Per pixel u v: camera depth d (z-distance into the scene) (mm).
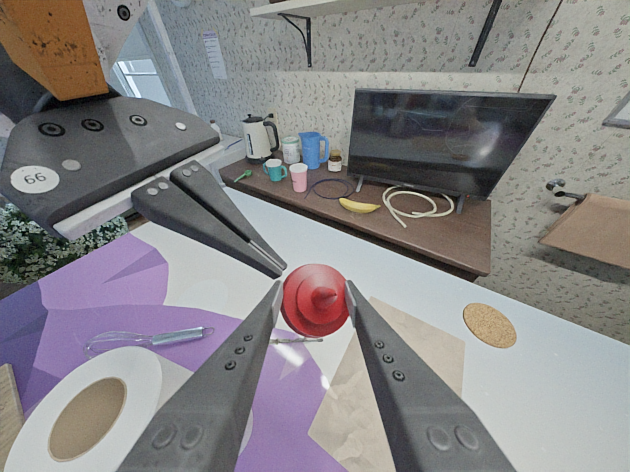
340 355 395
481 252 595
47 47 76
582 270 781
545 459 283
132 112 111
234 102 1301
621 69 489
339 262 571
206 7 1018
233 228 128
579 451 287
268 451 301
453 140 653
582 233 659
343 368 378
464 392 345
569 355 379
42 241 1181
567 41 510
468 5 566
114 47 128
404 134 705
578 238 672
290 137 1101
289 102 1077
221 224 120
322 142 1109
